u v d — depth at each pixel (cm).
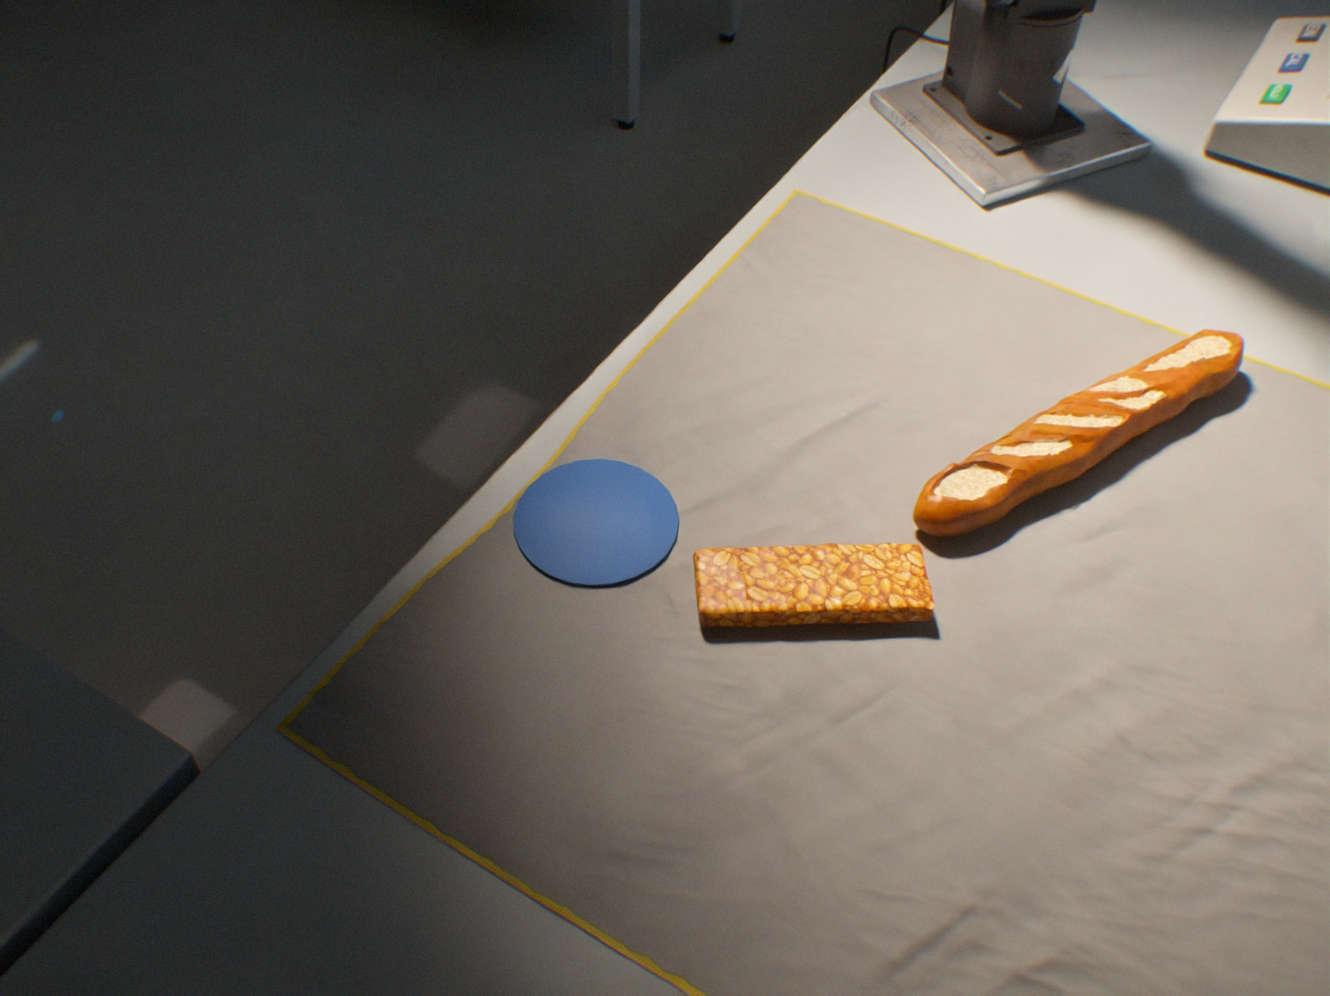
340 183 243.6
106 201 239.9
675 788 58.8
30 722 61.3
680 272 226.0
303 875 56.2
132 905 55.3
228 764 59.8
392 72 269.6
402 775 59.3
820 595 64.2
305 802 58.5
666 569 67.2
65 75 268.9
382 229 234.2
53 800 58.6
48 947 54.1
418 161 248.3
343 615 177.2
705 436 73.6
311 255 229.3
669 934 54.3
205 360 211.2
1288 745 60.2
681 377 76.8
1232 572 67.0
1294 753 60.0
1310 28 95.5
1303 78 90.7
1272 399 75.5
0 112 259.7
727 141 252.7
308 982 53.1
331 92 264.5
